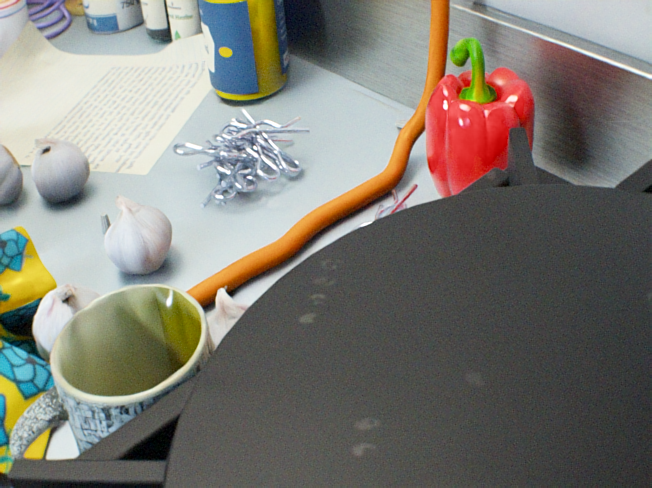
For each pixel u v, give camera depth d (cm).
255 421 30.2
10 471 30.4
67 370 44.2
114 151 76.4
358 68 80.7
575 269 34.9
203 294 57.5
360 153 71.9
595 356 31.0
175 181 71.4
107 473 30.0
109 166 74.4
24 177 74.8
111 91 86.3
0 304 54.3
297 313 34.5
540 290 34.1
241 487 28.0
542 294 33.9
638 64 57.4
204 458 29.1
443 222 38.3
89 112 83.2
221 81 79.8
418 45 73.0
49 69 92.8
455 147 58.3
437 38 65.6
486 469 27.6
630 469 26.8
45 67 93.3
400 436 29.1
